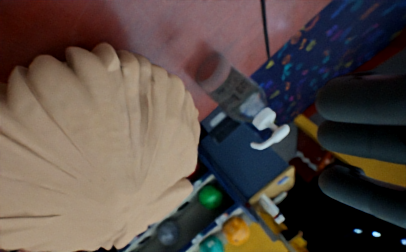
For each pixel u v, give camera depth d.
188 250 1.911
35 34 0.265
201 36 0.396
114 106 0.212
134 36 0.328
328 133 0.086
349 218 12.602
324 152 4.341
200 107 0.548
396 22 3.314
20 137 0.186
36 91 0.191
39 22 0.260
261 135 3.749
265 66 2.316
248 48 0.491
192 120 0.298
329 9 2.237
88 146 0.203
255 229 1.990
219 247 1.866
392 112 0.060
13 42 0.261
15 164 0.199
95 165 0.211
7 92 0.195
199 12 0.360
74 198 0.222
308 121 4.005
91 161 0.208
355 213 12.569
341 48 3.014
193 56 0.418
